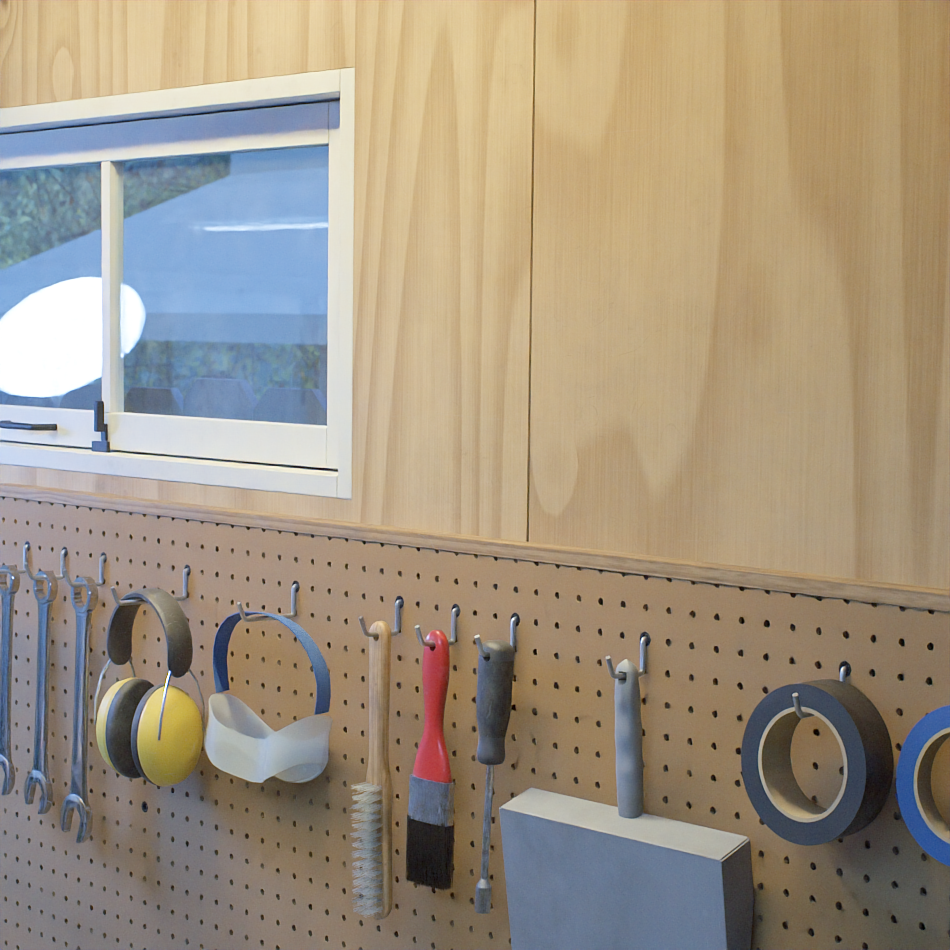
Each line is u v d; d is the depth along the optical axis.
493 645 1.680
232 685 1.982
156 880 2.084
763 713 1.459
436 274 1.791
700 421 1.594
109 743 1.976
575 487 1.688
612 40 1.638
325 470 1.957
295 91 1.910
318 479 1.913
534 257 1.708
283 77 1.921
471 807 1.760
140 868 2.102
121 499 2.094
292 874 1.932
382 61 1.826
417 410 1.816
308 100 1.938
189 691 2.030
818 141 1.505
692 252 1.592
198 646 2.017
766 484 1.552
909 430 1.462
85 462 2.175
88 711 2.154
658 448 1.625
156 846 2.081
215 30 1.989
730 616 1.554
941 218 1.436
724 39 1.560
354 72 1.853
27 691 2.233
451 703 1.771
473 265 1.759
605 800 1.652
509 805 1.659
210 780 2.013
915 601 1.438
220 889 2.010
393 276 1.829
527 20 1.701
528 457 1.726
